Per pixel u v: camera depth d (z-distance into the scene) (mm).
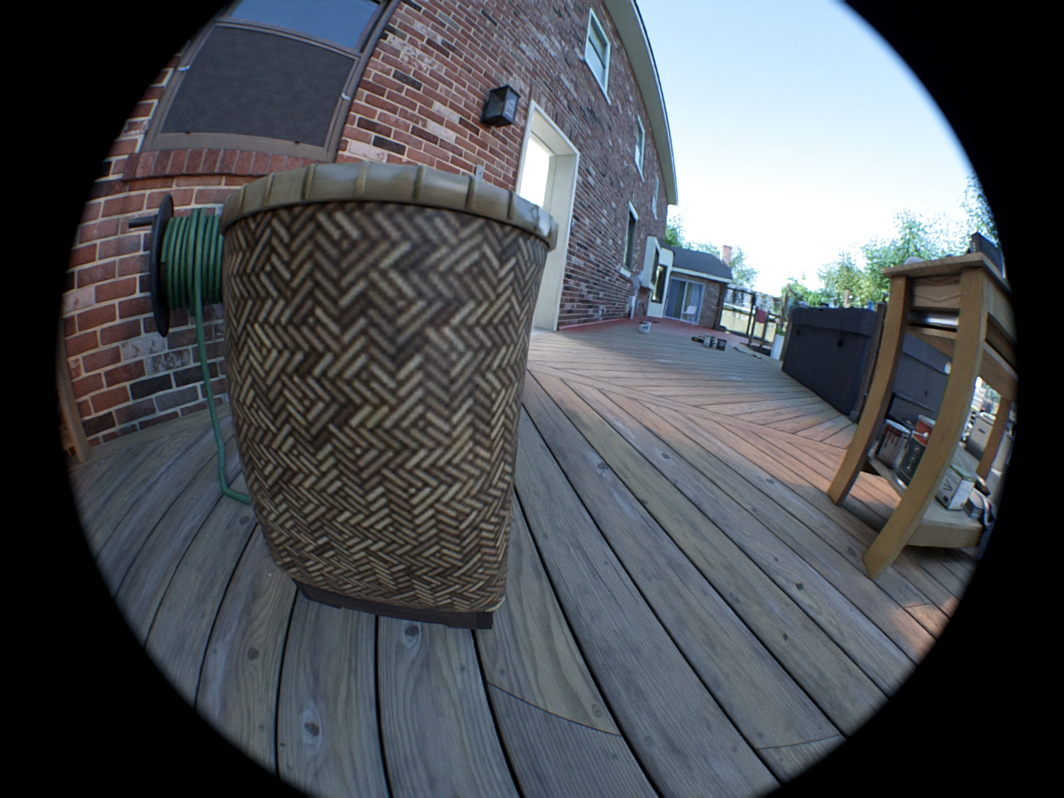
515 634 307
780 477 739
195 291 335
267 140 518
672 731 136
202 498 305
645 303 9746
